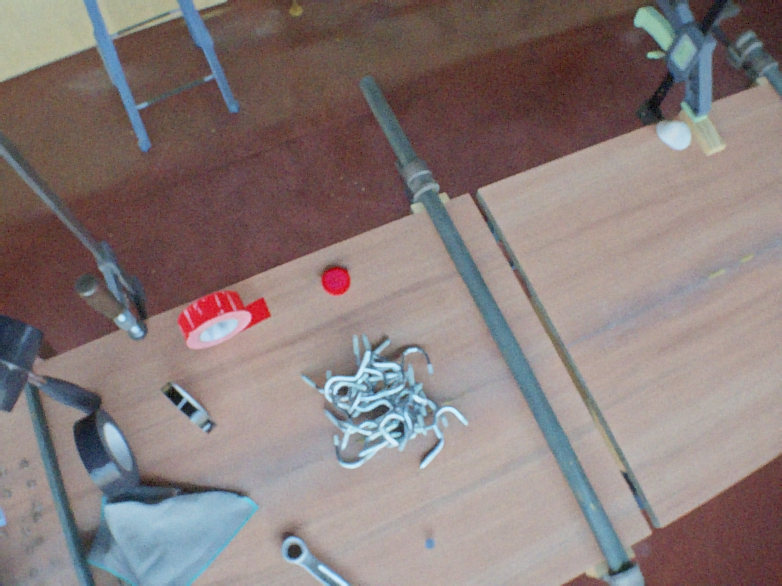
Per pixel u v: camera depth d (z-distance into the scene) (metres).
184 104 2.458
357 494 0.951
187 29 2.600
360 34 2.626
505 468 0.975
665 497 0.968
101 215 2.267
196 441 0.967
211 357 1.016
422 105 2.506
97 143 2.378
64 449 0.950
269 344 1.029
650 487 0.973
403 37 2.631
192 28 2.443
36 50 2.423
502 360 1.038
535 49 2.646
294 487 0.950
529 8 2.734
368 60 2.576
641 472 0.981
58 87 2.469
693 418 1.017
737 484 2.023
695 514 1.983
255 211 2.301
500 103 2.529
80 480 0.935
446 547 0.929
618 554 0.903
